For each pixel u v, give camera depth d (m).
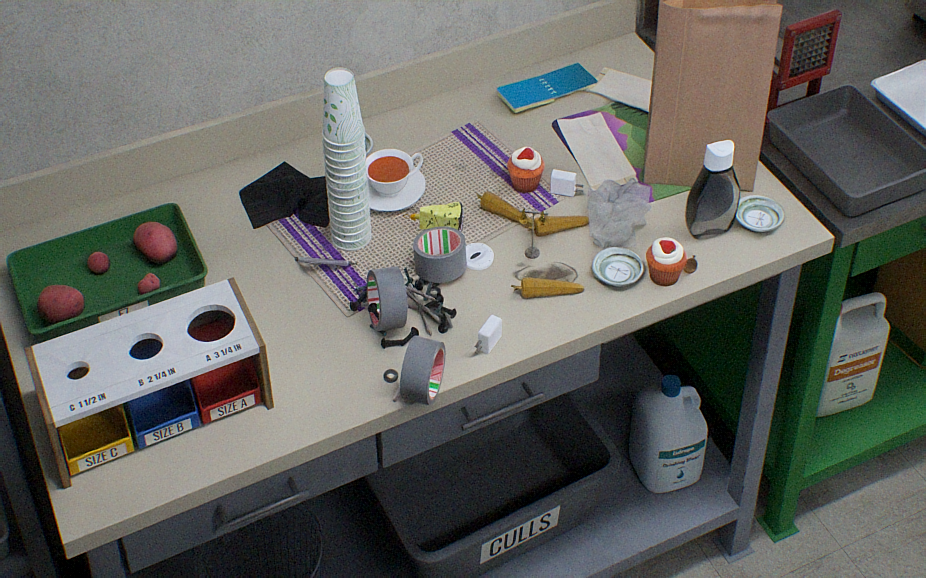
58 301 2.360
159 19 2.506
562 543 2.965
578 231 2.565
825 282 2.700
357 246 2.528
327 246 2.539
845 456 3.131
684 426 2.948
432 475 3.099
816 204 2.610
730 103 2.529
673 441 2.949
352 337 2.371
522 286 2.419
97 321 2.374
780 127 2.684
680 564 3.130
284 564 2.936
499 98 2.874
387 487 3.068
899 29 3.031
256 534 2.841
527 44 2.920
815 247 2.533
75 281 2.480
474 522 3.004
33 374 2.127
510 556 2.913
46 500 3.055
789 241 2.536
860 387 3.186
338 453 2.305
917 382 3.292
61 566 3.154
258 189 2.645
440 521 3.007
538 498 3.049
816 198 2.623
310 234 2.564
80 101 2.528
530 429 3.192
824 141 2.746
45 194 2.583
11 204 2.563
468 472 3.104
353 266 2.499
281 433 2.216
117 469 2.169
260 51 2.643
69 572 3.142
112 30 2.476
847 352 3.087
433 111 2.844
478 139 2.769
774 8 2.414
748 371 2.822
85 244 2.519
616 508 3.030
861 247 2.673
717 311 3.473
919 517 3.221
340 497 3.062
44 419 2.162
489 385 2.324
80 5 2.421
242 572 2.873
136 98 2.577
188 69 2.593
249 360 2.229
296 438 2.208
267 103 2.714
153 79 2.571
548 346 2.349
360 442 2.315
